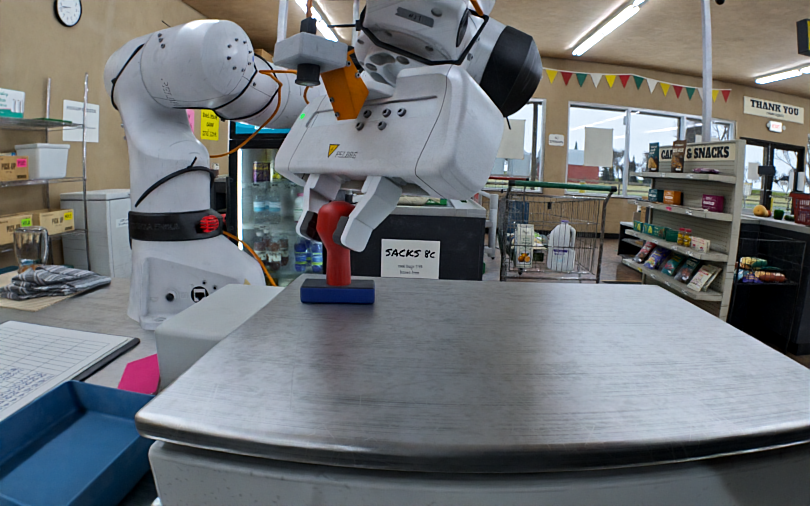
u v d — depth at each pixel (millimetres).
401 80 287
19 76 2639
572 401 182
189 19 5138
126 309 566
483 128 261
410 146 266
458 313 302
